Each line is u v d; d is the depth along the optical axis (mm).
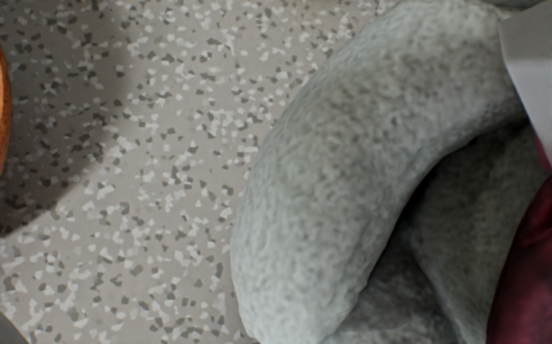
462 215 204
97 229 249
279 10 293
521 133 199
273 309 188
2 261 240
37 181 251
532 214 181
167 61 277
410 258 215
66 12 277
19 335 90
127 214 252
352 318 205
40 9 276
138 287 244
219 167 264
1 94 204
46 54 269
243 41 285
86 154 258
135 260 247
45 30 273
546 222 178
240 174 265
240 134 271
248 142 270
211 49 282
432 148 196
